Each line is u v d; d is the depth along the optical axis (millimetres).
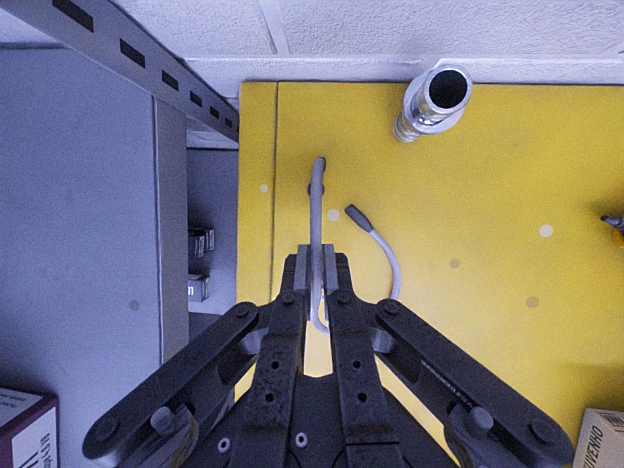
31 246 214
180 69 212
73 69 191
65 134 198
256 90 235
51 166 203
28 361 230
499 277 236
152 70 181
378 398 66
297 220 247
